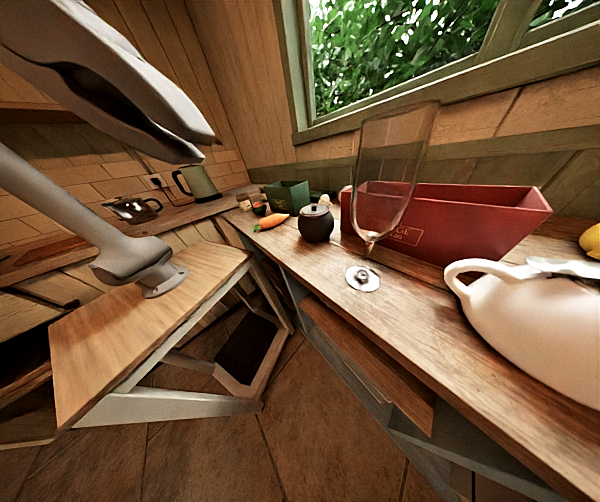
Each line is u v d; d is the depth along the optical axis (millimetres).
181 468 535
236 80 758
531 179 281
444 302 171
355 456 502
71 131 642
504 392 108
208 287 326
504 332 116
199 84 874
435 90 300
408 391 344
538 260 108
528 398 104
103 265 250
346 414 584
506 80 242
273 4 447
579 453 85
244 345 660
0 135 547
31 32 88
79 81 108
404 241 240
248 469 512
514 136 268
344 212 314
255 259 446
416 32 654
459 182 354
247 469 513
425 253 224
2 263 459
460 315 157
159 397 254
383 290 198
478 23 743
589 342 85
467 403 107
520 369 117
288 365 751
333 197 600
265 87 641
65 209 225
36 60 94
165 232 603
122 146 753
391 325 159
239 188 1134
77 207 235
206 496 481
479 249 173
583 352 86
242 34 587
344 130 474
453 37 681
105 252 260
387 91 412
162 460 557
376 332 155
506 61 234
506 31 258
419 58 751
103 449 602
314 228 285
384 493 442
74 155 666
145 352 227
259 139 882
